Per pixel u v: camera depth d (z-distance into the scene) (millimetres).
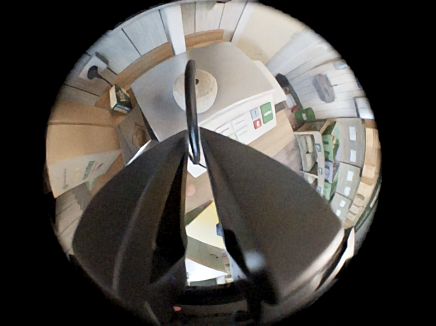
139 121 257
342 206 612
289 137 325
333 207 924
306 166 1225
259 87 179
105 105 196
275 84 202
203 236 475
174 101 173
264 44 300
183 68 152
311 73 416
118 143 249
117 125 235
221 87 175
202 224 451
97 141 148
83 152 93
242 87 177
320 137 677
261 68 185
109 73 95
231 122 222
